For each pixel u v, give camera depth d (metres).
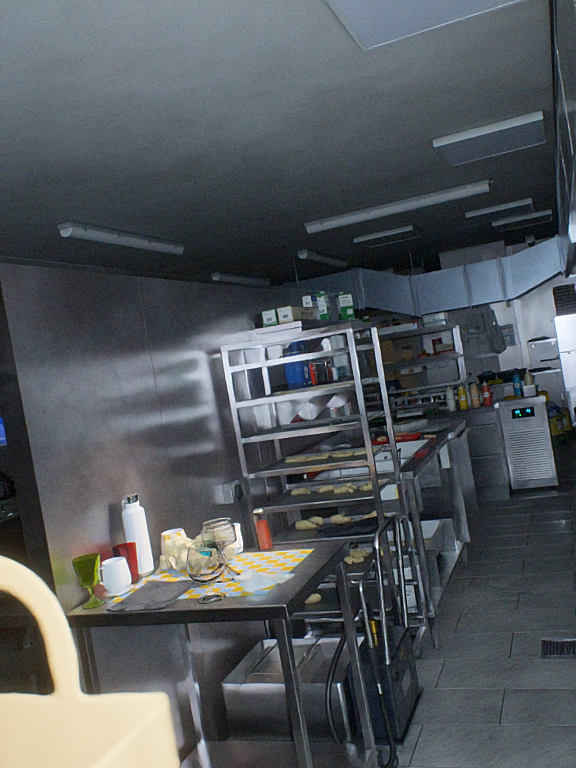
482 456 6.542
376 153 4.315
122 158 3.618
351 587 3.664
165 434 2.872
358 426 3.174
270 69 2.843
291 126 3.565
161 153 3.642
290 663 1.950
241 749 2.615
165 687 2.621
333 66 2.918
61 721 0.503
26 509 2.180
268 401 3.307
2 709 0.520
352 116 3.570
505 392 9.770
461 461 5.010
